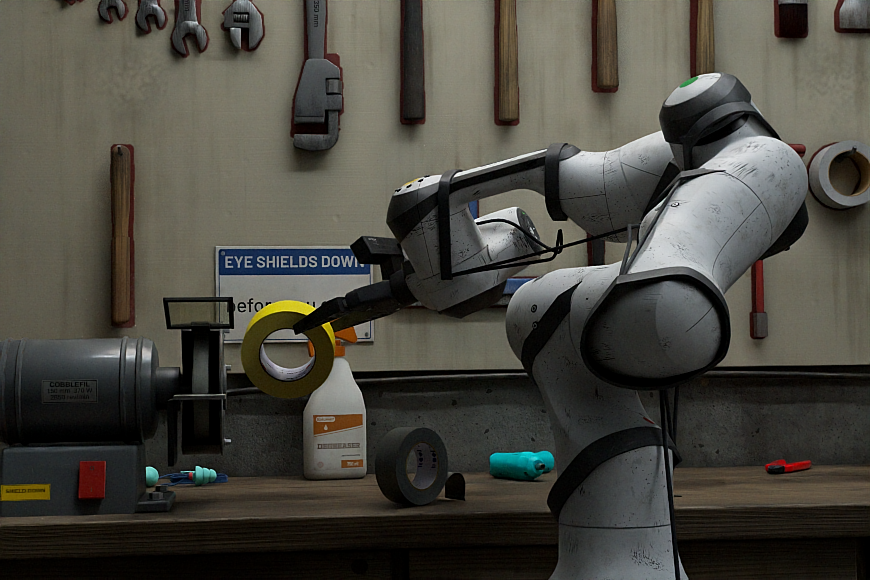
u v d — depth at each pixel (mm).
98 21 2514
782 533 1947
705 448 2618
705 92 1643
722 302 1374
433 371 2571
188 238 2514
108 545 1850
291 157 2540
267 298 2520
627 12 2617
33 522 1846
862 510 1960
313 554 1920
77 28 2509
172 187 2515
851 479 2325
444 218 1863
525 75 2591
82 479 1925
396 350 2545
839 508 1957
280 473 2534
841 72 2655
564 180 1811
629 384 1428
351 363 2535
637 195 1774
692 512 1935
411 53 2541
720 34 2634
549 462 2510
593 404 1462
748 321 2616
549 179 1815
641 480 1419
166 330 2503
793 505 1951
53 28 2505
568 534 1441
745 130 1629
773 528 1946
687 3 2630
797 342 2624
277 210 2533
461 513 1902
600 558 1410
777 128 2638
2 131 2488
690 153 1641
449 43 2579
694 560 1975
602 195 1790
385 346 2543
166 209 2512
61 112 2500
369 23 2565
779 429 2634
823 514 1954
